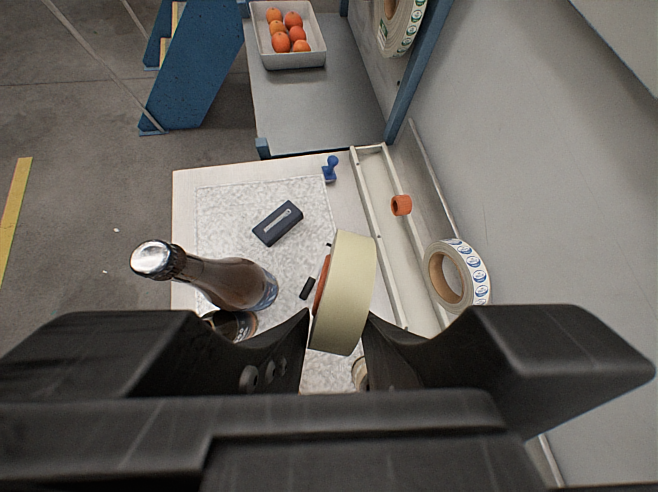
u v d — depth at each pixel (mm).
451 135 428
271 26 673
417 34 411
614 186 220
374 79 724
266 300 359
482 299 274
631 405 239
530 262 320
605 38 197
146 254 156
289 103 637
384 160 553
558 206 272
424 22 376
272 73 670
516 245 337
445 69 411
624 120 206
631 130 202
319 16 787
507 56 298
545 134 271
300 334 107
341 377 401
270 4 711
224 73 1310
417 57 413
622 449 254
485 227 389
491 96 331
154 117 1463
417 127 535
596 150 228
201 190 494
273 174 531
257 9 713
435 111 460
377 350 89
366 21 701
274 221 452
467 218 428
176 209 478
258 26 730
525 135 294
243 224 478
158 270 154
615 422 256
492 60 319
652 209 199
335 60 718
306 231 486
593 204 239
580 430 296
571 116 243
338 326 103
